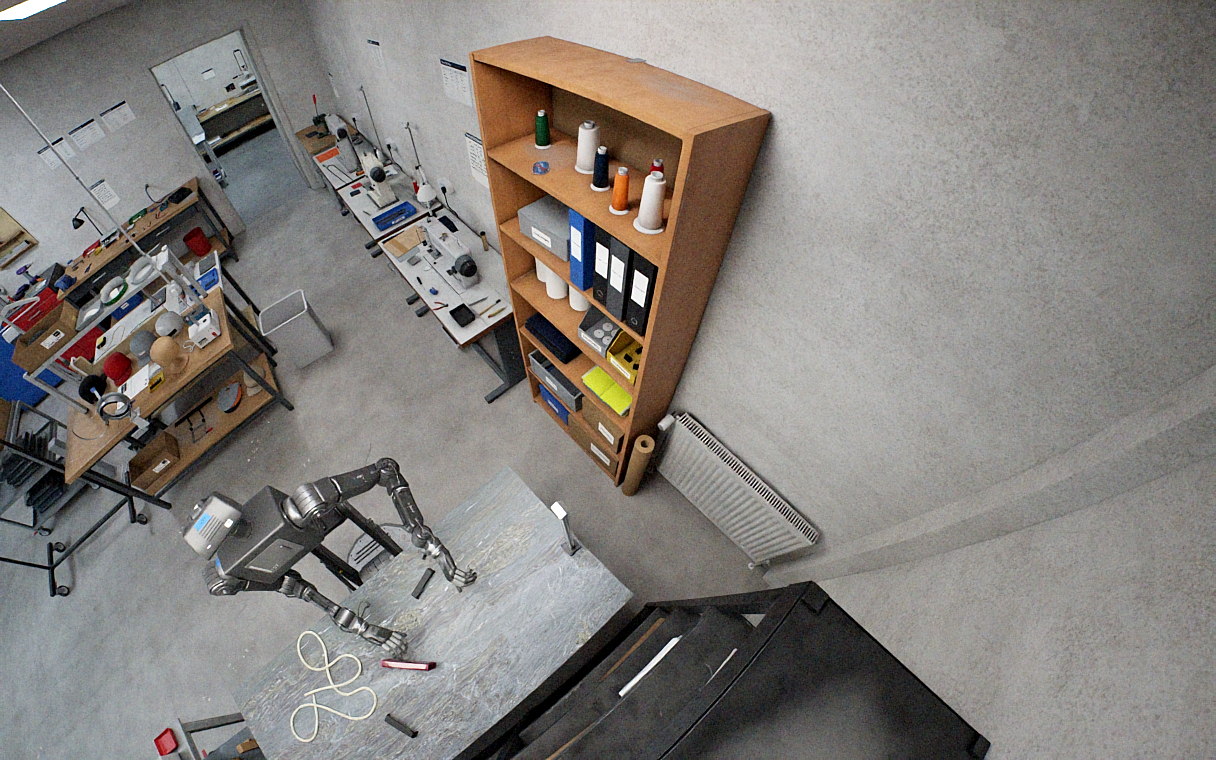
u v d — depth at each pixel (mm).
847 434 1161
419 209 2586
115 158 2037
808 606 506
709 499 2004
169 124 2285
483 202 2135
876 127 611
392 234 2432
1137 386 430
